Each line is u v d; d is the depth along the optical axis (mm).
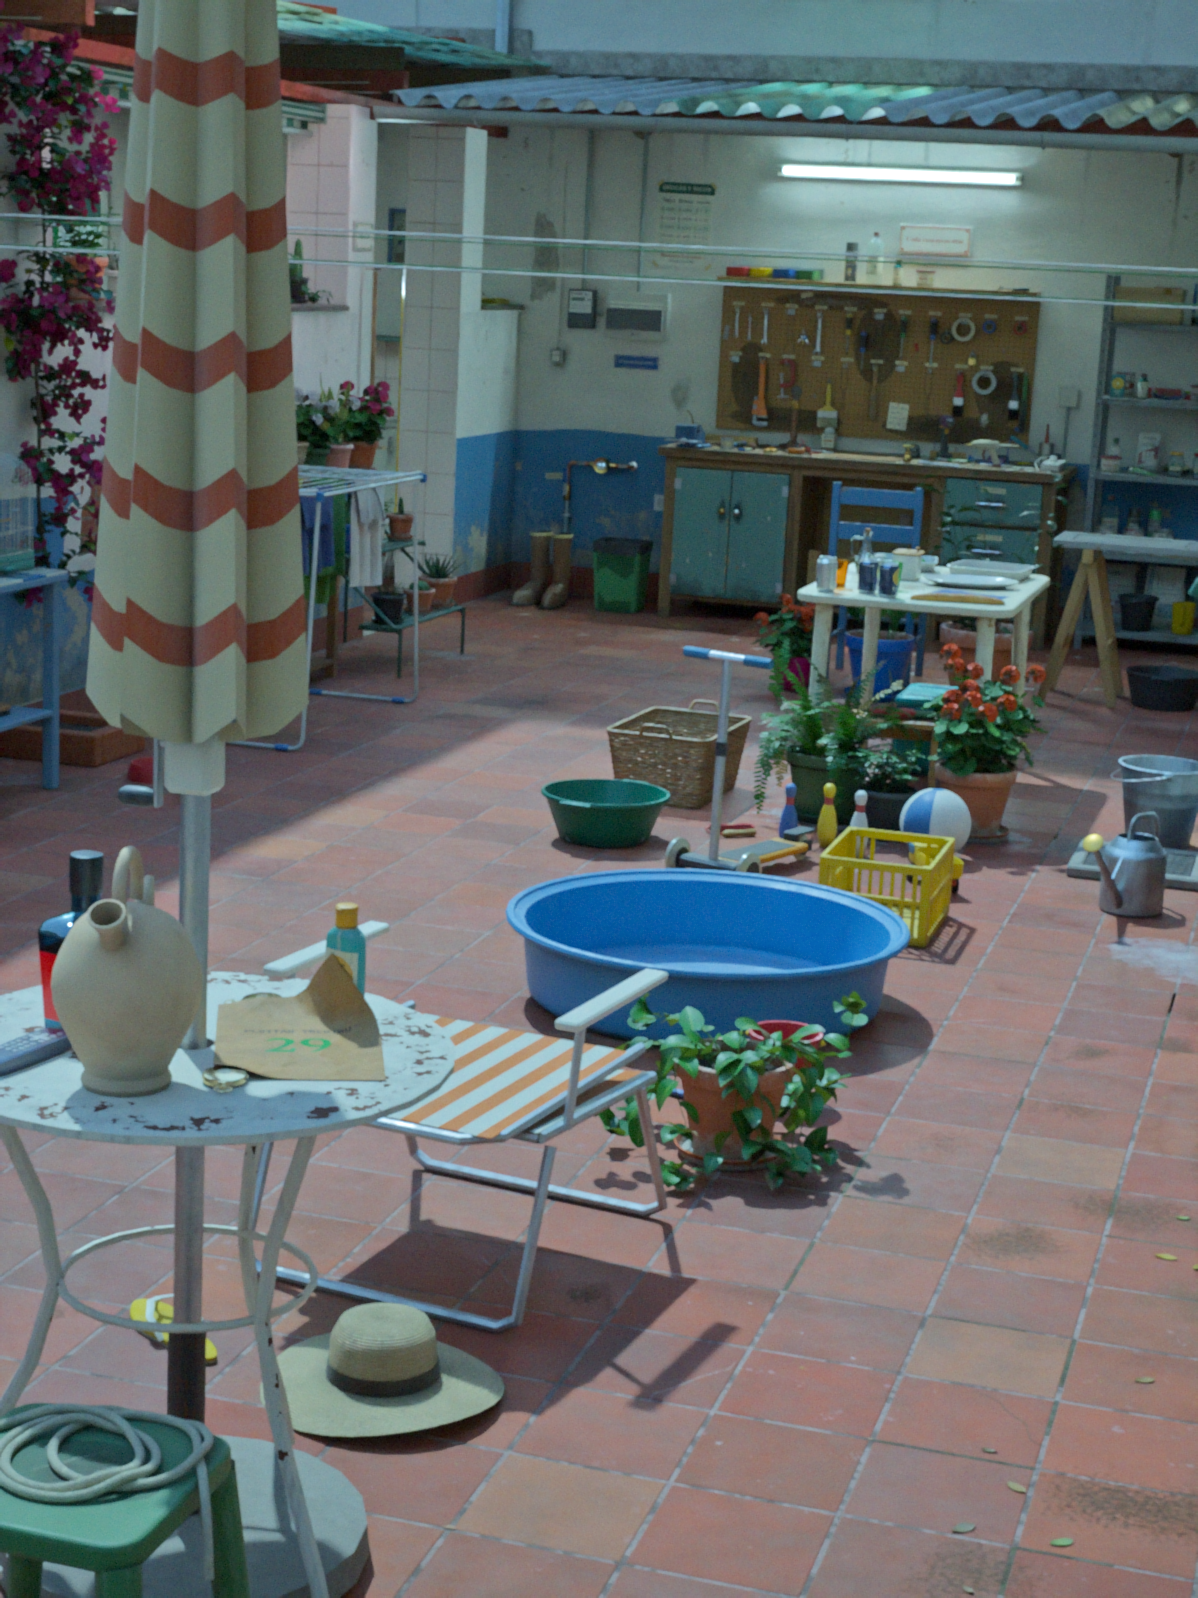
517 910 6025
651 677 10803
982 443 12135
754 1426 3833
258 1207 4316
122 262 3019
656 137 12853
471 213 12348
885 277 12645
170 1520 2682
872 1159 5021
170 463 2989
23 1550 2628
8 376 8202
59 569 8469
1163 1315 4325
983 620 8171
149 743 8839
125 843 7351
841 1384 3993
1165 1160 5099
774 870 7416
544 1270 4386
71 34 8699
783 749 8211
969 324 12508
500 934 6565
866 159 12566
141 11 2957
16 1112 2940
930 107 10331
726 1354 4082
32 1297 4170
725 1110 4889
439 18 13069
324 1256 4400
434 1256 4424
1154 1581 3430
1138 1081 5601
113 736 8479
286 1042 3242
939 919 6821
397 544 10866
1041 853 7812
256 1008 3357
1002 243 12448
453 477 12504
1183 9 12004
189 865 3159
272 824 7688
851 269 12567
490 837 7658
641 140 12878
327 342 10810
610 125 10495
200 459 2999
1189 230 12180
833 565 8289
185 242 2954
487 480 12992
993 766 7872
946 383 12630
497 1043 4465
